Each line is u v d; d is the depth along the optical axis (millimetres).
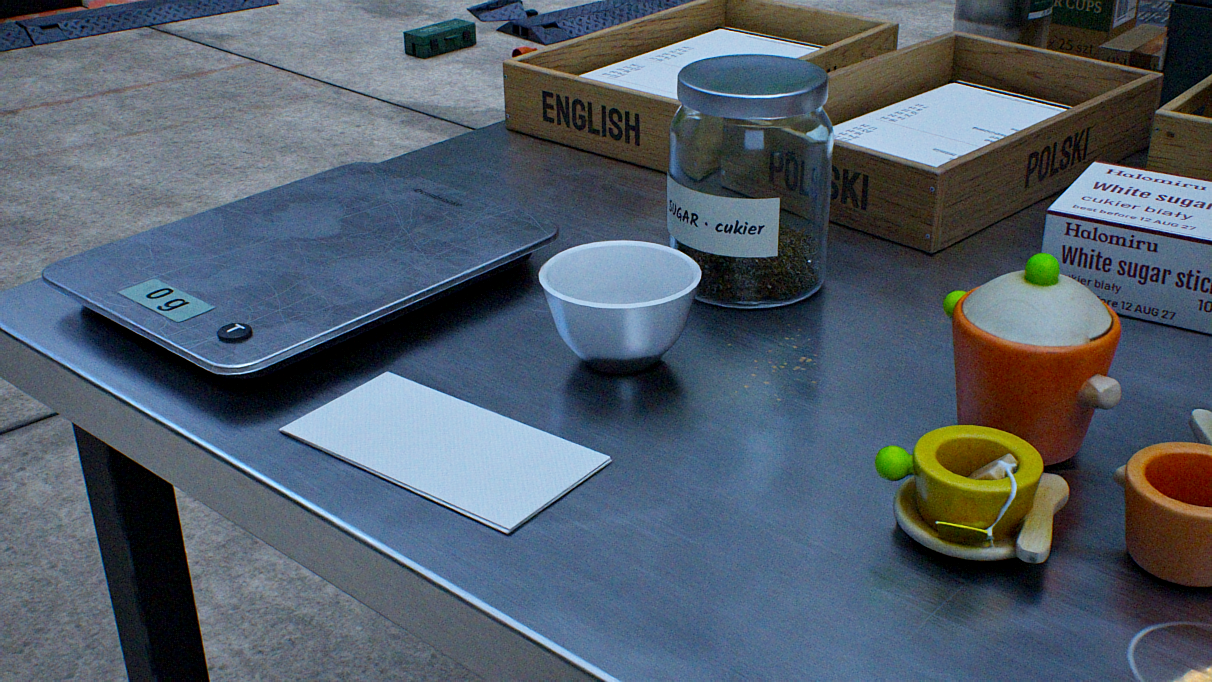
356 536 620
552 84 1056
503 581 587
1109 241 786
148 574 908
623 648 547
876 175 889
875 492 642
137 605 911
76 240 3256
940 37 1124
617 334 714
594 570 592
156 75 4444
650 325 714
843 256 879
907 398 719
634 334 715
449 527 622
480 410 709
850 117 1069
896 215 888
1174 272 773
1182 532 557
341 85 4319
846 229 918
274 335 744
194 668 961
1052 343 616
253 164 3697
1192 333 779
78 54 4676
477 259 828
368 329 785
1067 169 970
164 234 869
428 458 669
